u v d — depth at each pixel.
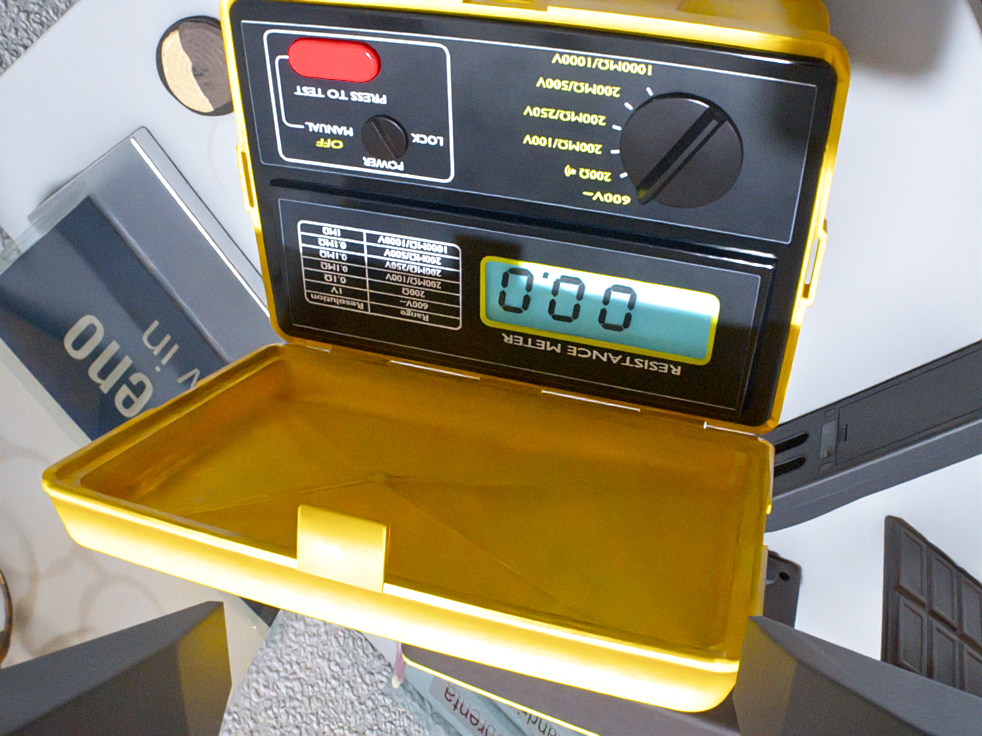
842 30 0.322
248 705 0.561
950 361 0.381
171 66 0.405
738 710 0.095
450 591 0.237
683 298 0.323
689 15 0.275
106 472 0.287
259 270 0.473
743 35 0.268
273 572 0.248
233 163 0.437
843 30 0.322
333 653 0.627
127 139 0.433
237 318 0.481
